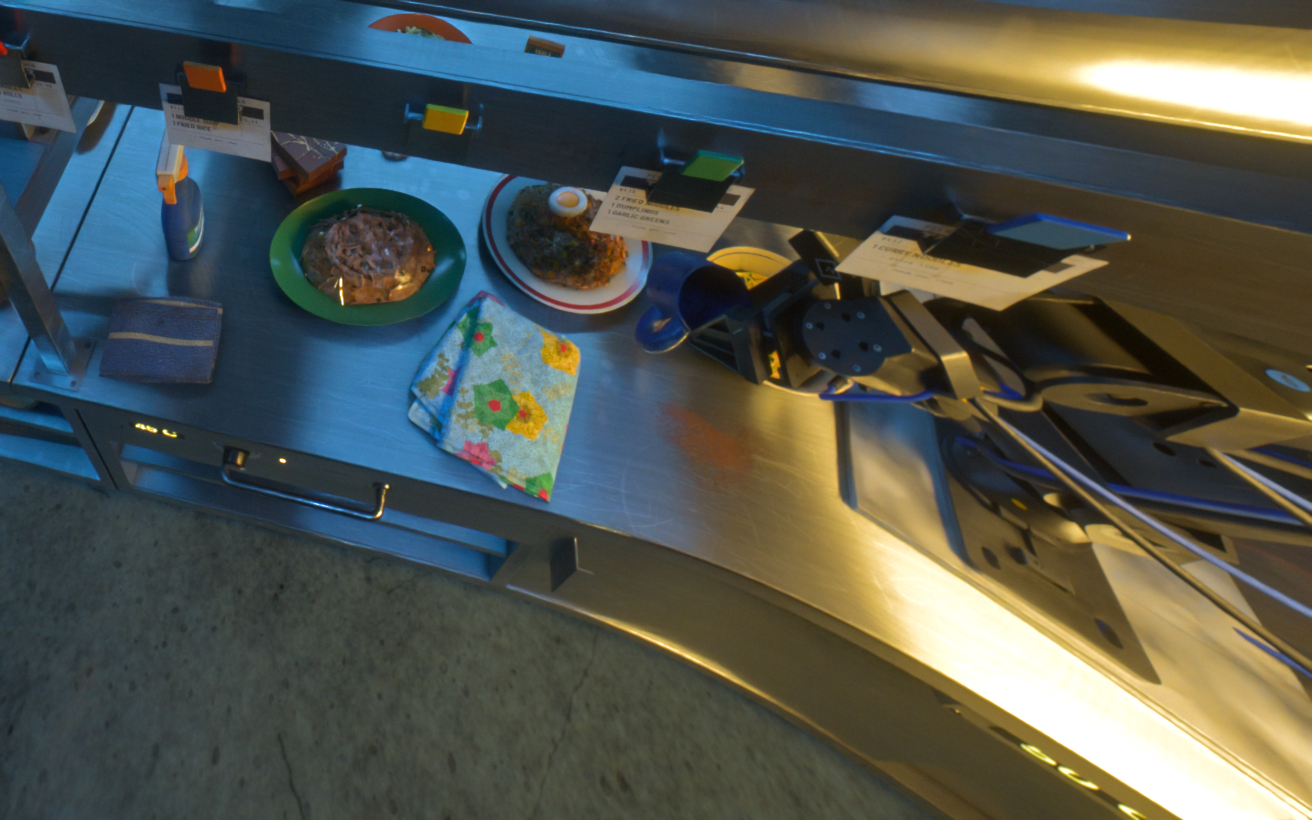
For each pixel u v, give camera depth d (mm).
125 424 1071
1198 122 694
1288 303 457
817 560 906
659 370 1027
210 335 1038
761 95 468
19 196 871
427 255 1103
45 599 1601
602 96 467
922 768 1385
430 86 484
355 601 1597
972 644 889
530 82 474
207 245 1142
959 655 882
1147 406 686
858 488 940
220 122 556
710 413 993
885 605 893
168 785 1455
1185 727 884
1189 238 441
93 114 1263
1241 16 679
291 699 1509
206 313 1059
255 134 557
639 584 1263
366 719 1496
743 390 1013
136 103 562
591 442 969
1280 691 909
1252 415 662
